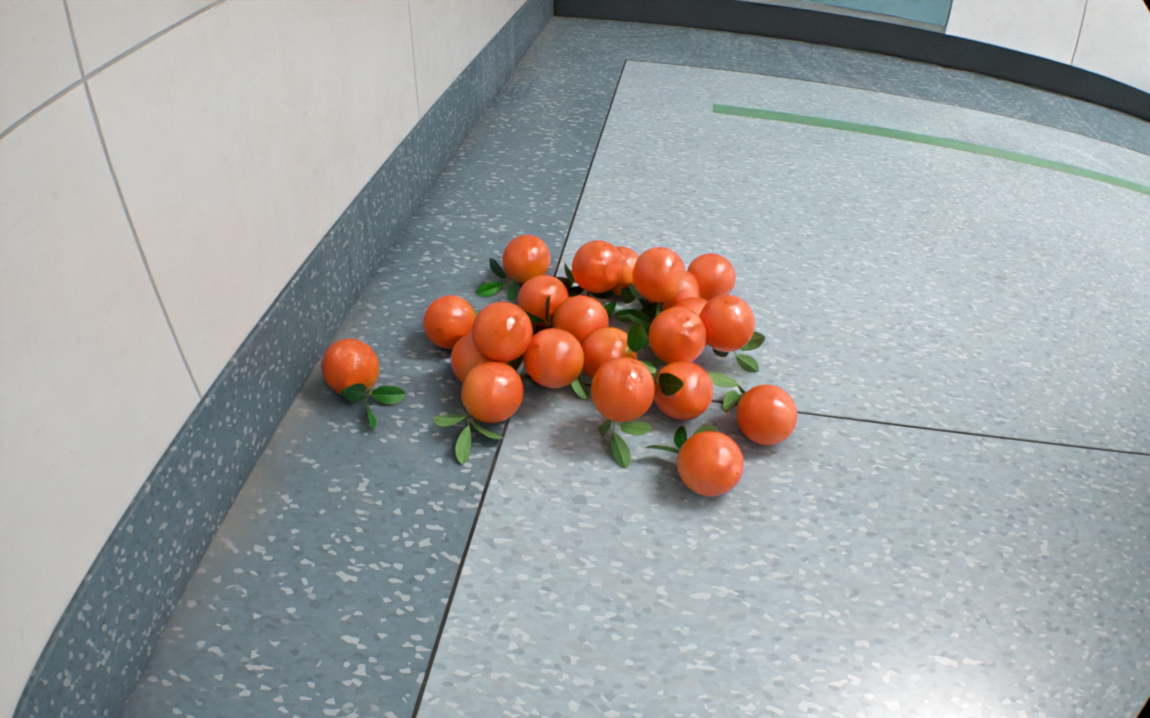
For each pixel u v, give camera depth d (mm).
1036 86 1721
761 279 950
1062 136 1445
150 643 529
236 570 602
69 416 433
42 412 406
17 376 380
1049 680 514
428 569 613
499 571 614
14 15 318
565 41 1712
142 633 518
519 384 715
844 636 564
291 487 676
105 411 471
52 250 399
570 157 1211
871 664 543
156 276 513
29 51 341
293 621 568
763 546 635
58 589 424
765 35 1819
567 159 1205
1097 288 967
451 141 1187
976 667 532
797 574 612
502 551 629
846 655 550
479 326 706
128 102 446
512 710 519
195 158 538
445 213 1064
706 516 661
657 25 1846
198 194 551
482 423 746
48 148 379
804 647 558
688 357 742
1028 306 923
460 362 747
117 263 466
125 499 500
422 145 1052
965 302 924
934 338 863
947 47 1722
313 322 786
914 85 1598
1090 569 596
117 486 490
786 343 850
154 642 535
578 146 1245
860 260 993
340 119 786
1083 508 654
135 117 457
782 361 826
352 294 882
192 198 544
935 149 1310
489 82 1362
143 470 521
